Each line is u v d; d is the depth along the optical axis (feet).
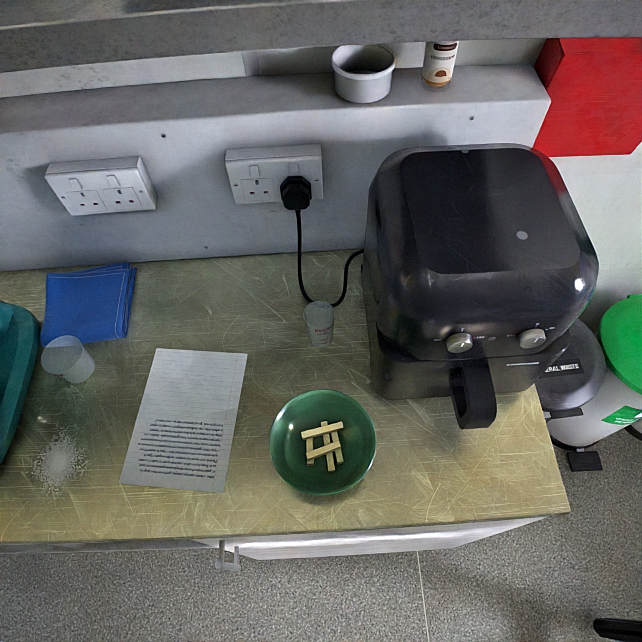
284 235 2.876
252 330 2.744
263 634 4.390
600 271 3.982
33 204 2.525
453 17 0.874
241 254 3.015
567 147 2.611
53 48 0.880
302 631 4.396
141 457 2.372
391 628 4.387
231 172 2.282
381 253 1.881
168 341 2.722
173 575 4.675
